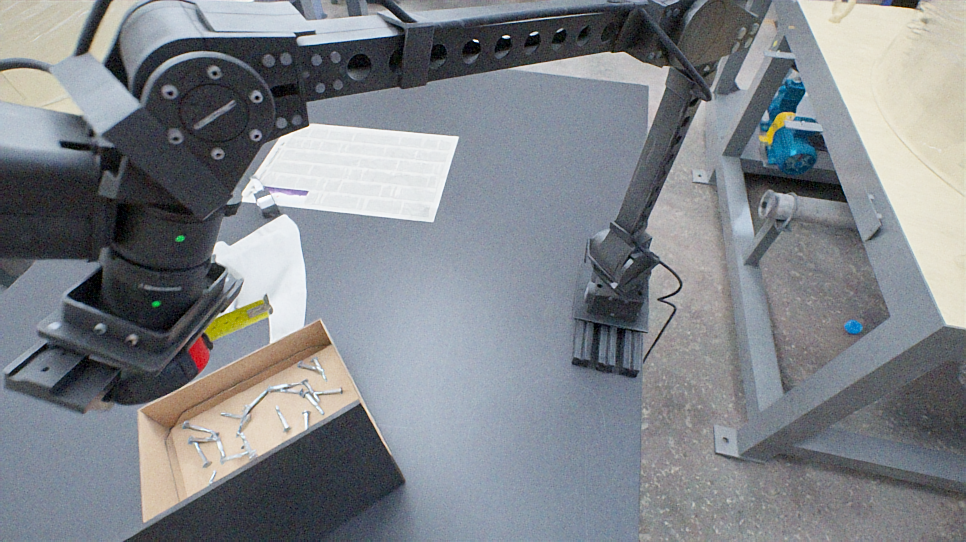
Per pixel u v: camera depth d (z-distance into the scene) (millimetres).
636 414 774
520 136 1249
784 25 1838
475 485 708
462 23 278
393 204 1091
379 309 909
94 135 224
